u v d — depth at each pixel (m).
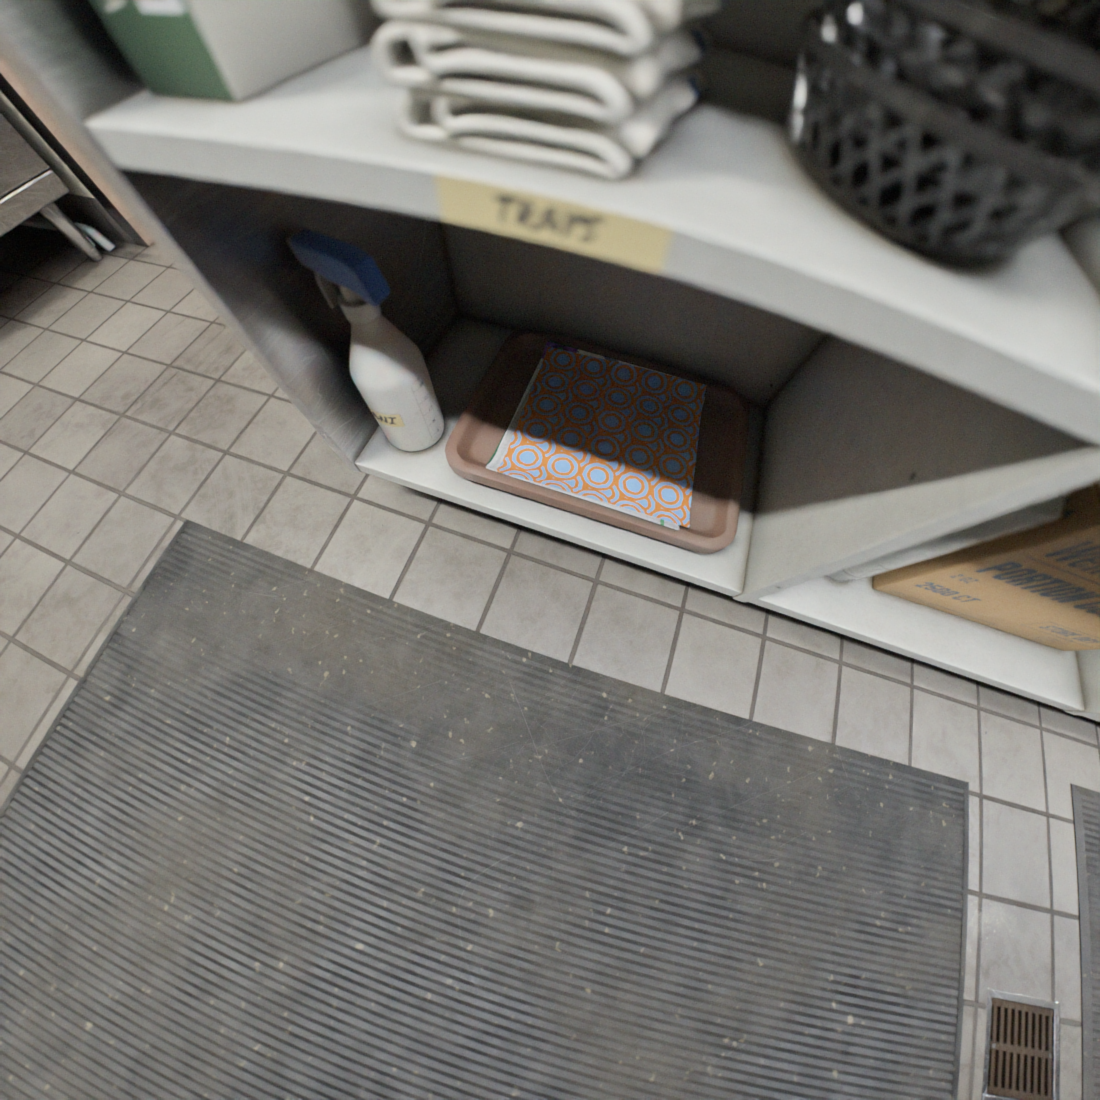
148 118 0.148
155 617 0.514
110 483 0.592
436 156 0.139
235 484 0.610
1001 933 0.433
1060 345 0.128
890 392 0.295
